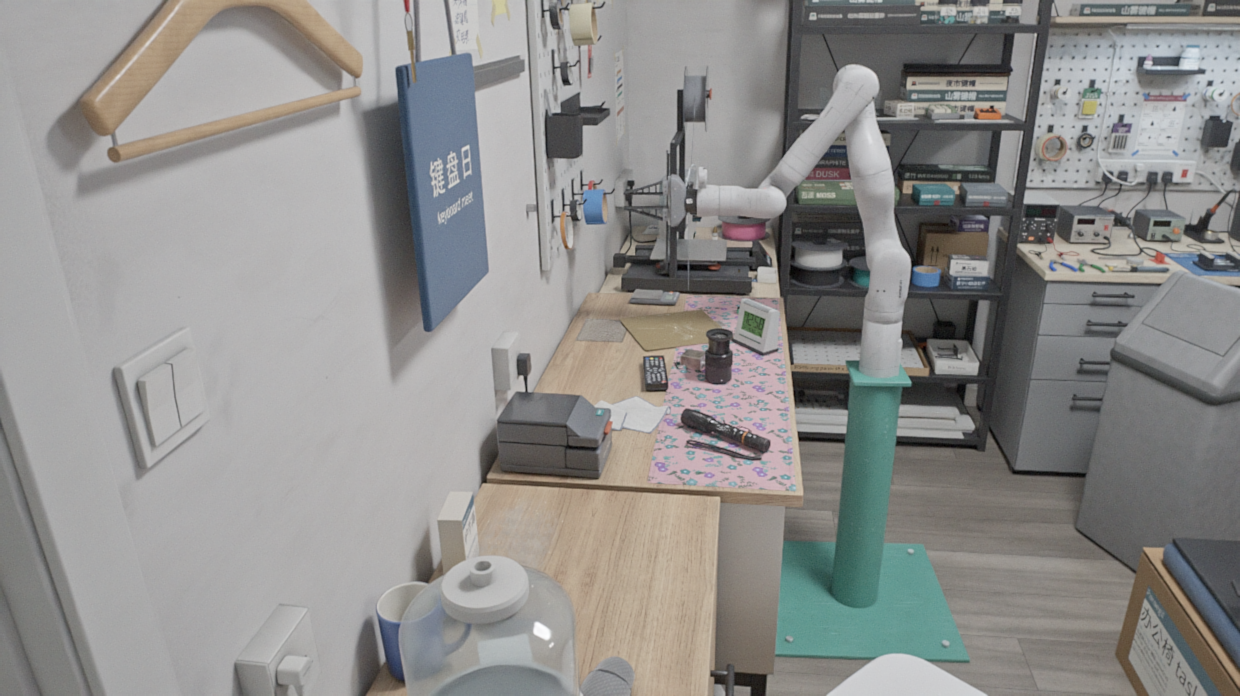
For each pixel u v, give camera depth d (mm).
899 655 1465
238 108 762
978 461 3106
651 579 1241
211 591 746
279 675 794
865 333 2099
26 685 586
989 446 3208
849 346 3315
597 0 2536
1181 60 2894
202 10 663
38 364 534
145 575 659
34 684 594
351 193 992
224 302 753
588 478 1508
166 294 675
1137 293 2700
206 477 734
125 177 624
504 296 1653
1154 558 2008
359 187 1012
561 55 1983
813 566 2532
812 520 2778
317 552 938
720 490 1463
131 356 637
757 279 2715
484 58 1473
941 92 2934
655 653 1099
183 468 703
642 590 1218
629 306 2351
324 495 951
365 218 1031
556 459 1501
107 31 599
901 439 3194
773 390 1830
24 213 519
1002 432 3137
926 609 2341
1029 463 2970
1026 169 2777
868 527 2253
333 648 982
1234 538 2398
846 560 2314
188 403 688
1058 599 2383
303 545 907
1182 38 2907
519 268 1757
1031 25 2614
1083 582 2449
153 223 656
